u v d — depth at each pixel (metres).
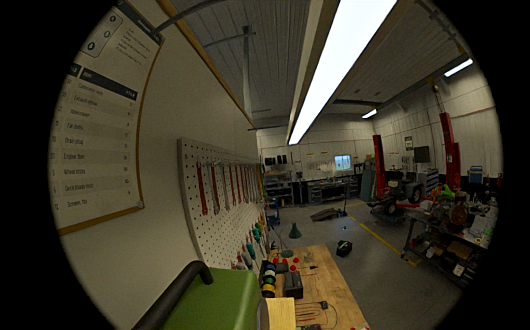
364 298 0.936
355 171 5.663
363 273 1.420
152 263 0.123
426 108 2.367
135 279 0.073
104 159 0.076
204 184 0.335
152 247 0.138
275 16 1.203
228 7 0.900
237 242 0.495
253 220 0.825
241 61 2.273
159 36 0.119
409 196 2.363
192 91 0.307
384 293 0.846
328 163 6.003
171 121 0.234
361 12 0.062
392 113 4.305
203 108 0.378
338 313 0.459
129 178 0.122
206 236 0.295
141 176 0.151
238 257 0.466
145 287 0.082
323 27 0.101
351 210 4.220
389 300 0.685
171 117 0.232
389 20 0.053
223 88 0.548
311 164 6.042
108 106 0.071
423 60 1.179
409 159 3.715
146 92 0.148
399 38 1.018
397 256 1.409
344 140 6.019
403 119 3.728
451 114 1.325
